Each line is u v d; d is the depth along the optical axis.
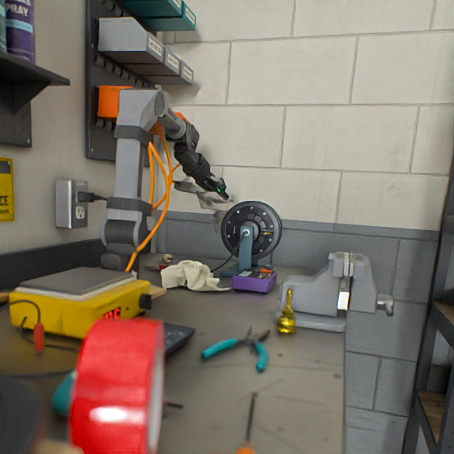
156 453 0.385
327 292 0.795
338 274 0.752
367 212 1.405
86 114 1.121
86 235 1.198
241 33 1.427
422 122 1.311
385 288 1.428
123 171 0.872
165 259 1.359
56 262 1.052
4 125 0.842
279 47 1.399
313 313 0.810
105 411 0.287
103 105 1.129
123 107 0.877
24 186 0.946
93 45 1.098
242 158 1.500
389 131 1.343
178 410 0.462
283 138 1.445
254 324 0.780
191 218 1.596
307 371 0.584
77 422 0.286
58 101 1.021
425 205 1.349
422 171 1.334
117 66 1.201
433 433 1.172
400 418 1.489
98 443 0.288
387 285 1.425
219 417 0.452
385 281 1.424
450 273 1.360
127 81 1.279
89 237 1.213
